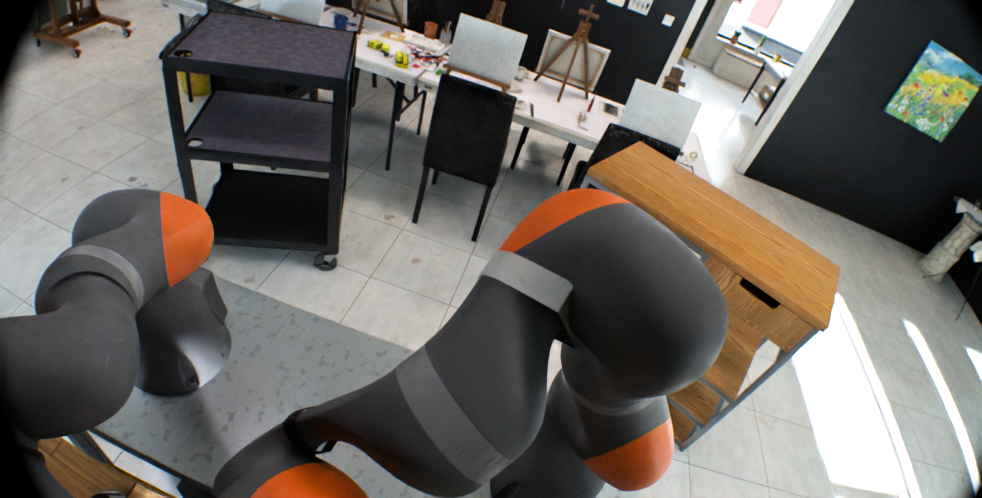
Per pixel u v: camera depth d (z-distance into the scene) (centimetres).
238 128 193.6
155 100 304.3
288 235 220.1
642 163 200.5
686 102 256.5
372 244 258.7
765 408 245.8
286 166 188.2
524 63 462.5
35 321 40.7
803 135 443.4
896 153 429.3
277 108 213.5
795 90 418.0
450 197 311.5
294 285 223.3
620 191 179.8
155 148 267.8
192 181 183.8
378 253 254.8
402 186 306.1
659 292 36.7
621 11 413.8
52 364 38.5
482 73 268.7
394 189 301.4
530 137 410.6
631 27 420.4
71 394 39.3
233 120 197.0
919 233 473.3
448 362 38.3
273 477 38.7
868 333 329.1
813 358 289.1
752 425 234.5
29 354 37.7
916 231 472.9
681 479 200.9
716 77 786.2
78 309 45.4
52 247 195.7
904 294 394.5
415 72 267.4
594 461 68.4
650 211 175.1
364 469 93.8
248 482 38.4
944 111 388.3
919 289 412.5
